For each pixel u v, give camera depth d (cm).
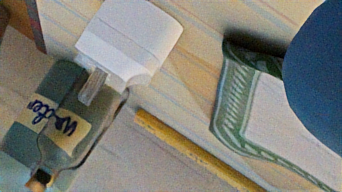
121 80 37.0
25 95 72.5
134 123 73.0
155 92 54.3
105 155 72.5
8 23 70.6
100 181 72.3
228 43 33.3
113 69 36.4
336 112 8.5
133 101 62.5
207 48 37.7
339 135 8.6
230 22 32.5
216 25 33.9
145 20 36.4
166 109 57.4
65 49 59.7
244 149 49.2
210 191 73.0
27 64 72.8
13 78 72.5
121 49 36.1
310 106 8.8
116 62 36.3
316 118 8.8
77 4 45.0
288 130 41.6
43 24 56.1
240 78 38.2
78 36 52.7
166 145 73.1
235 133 48.2
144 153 72.8
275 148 46.8
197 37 37.1
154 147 73.0
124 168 72.6
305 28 8.9
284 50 31.6
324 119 8.7
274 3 27.9
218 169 62.6
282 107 37.3
